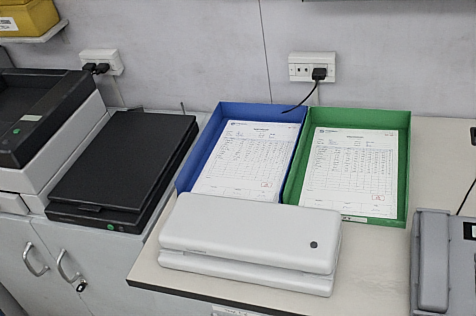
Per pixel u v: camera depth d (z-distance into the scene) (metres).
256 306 0.853
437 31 1.045
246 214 0.927
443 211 0.844
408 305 0.806
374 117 1.164
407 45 1.088
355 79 1.190
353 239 0.931
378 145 1.127
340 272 0.878
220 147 1.210
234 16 1.174
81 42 1.388
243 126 1.265
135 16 1.266
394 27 1.068
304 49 1.177
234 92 1.339
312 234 0.863
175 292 0.915
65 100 1.183
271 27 1.164
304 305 0.837
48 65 1.497
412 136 1.139
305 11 1.108
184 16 1.219
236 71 1.287
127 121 1.335
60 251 1.208
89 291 1.343
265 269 0.874
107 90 1.492
